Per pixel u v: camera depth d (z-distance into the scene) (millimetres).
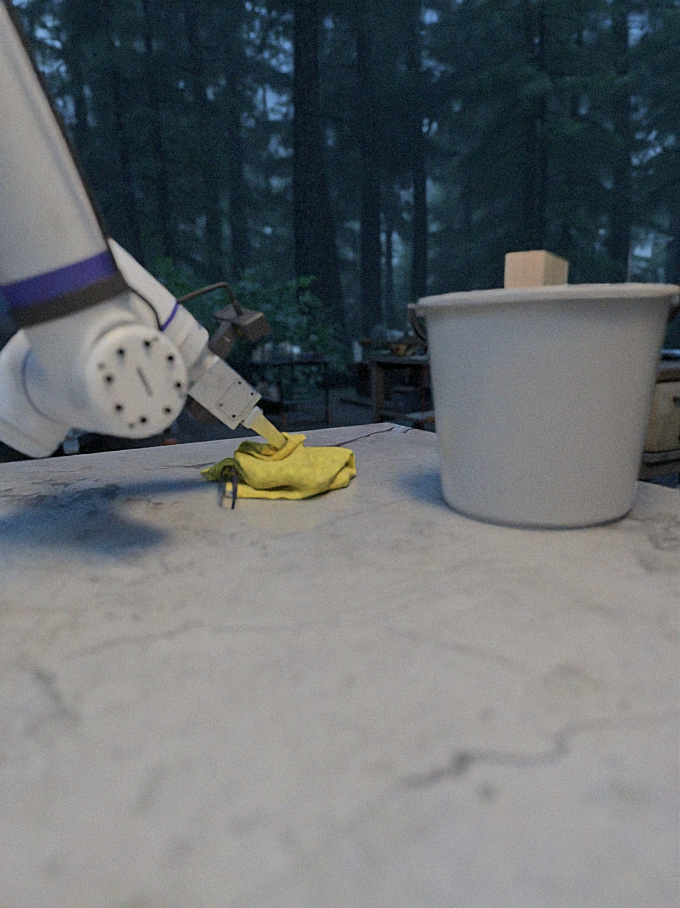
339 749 299
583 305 541
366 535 616
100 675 372
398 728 314
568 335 550
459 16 19257
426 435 1200
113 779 284
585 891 220
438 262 28638
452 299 589
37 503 780
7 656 399
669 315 661
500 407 591
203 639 413
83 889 227
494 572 511
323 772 284
